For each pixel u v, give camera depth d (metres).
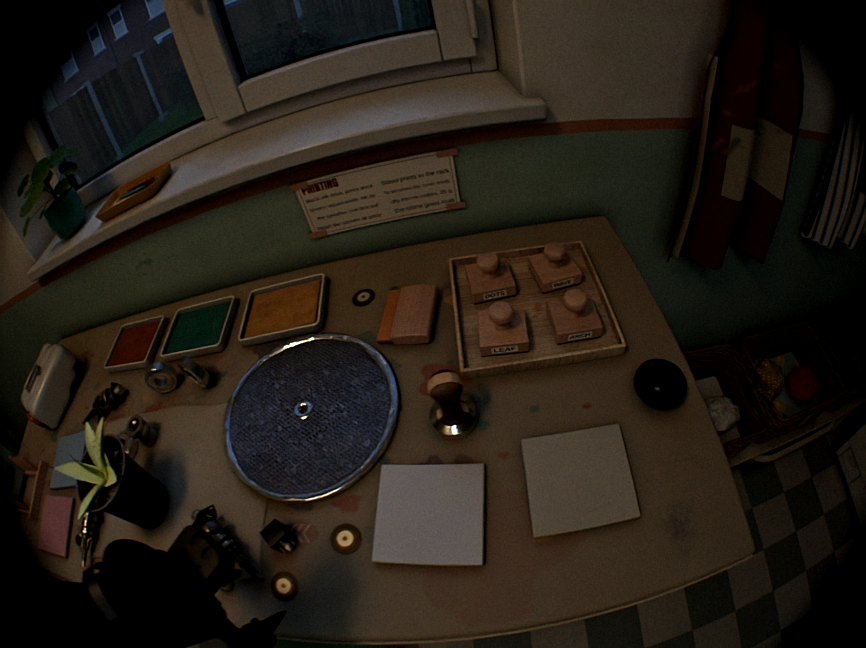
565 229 0.722
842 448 1.007
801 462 1.099
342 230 0.721
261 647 0.260
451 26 0.591
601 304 0.597
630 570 0.366
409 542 0.421
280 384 0.590
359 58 0.621
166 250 0.693
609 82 0.545
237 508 0.475
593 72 0.533
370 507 0.463
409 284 0.689
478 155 0.641
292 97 0.677
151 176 0.656
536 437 0.479
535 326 0.590
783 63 0.427
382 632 0.363
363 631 0.365
